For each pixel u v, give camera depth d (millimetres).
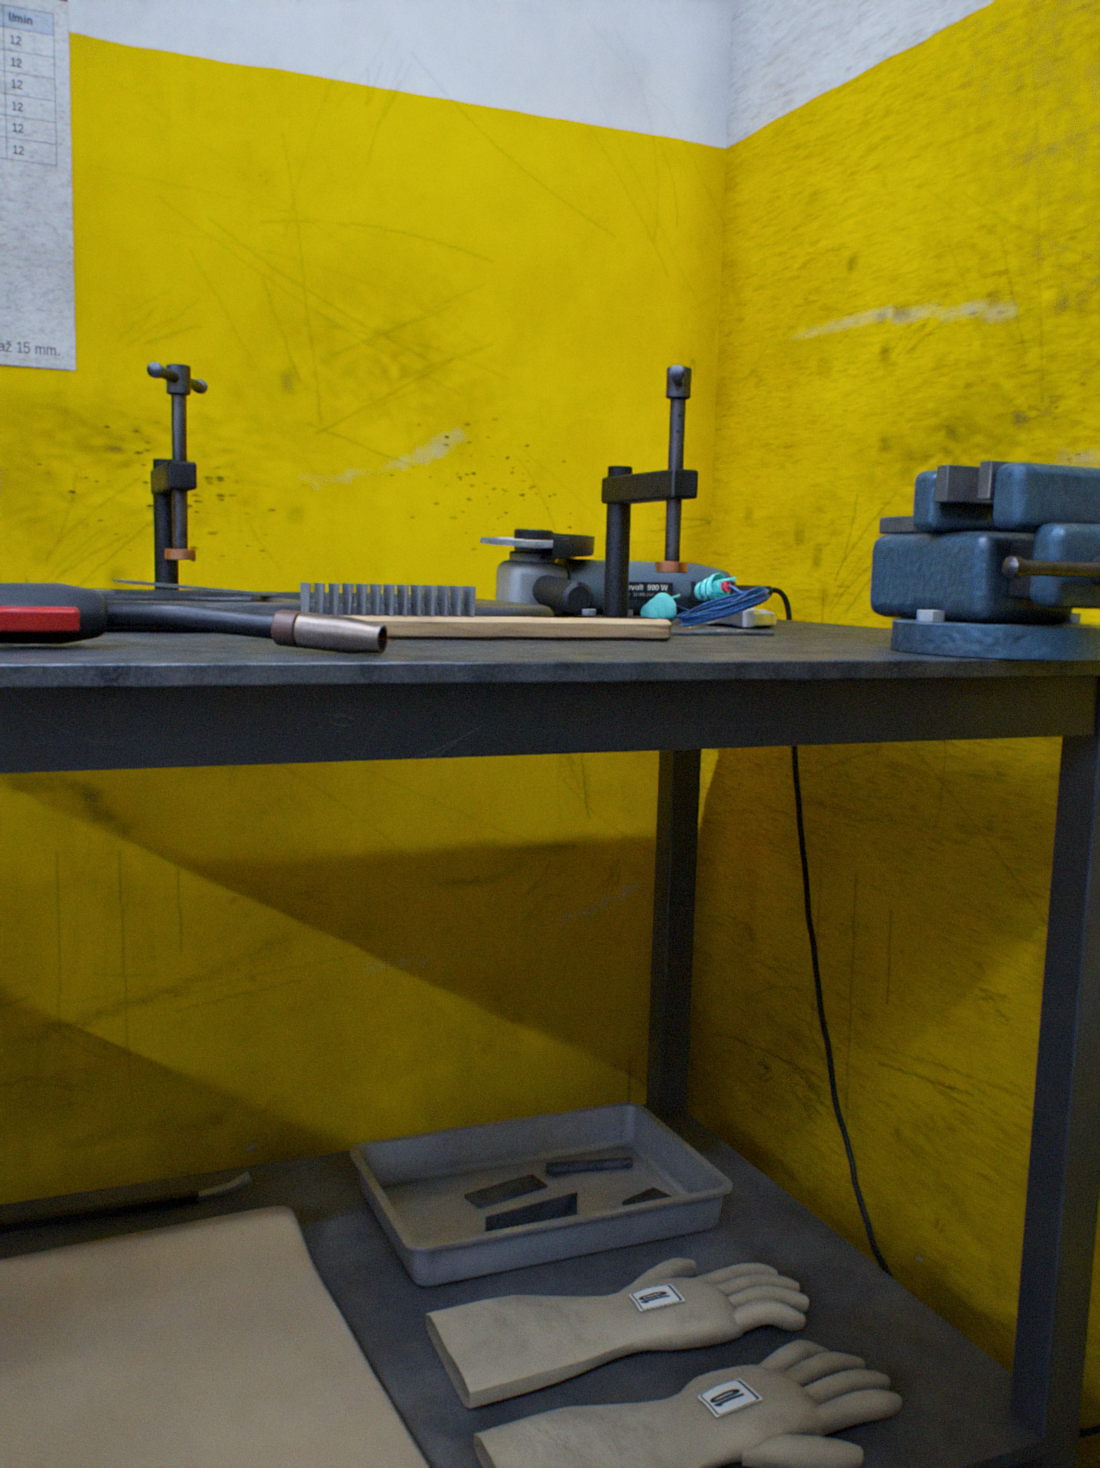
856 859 1509
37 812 1497
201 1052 1610
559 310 1668
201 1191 1395
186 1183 1429
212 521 1532
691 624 1204
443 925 1716
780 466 1633
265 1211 1311
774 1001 1679
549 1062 1806
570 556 1378
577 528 1718
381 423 1596
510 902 1750
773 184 1630
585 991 1814
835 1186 1565
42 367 1438
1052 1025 1017
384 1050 1706
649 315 1719
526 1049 1789
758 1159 1726
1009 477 831
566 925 1789
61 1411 1033
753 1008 1727
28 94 1397
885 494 1442
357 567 1608
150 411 1489
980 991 1322
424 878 1697
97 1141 1573
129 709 693
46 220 1420
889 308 1427
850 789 1516
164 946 1575
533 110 1621
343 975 1670
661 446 1751
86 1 1409
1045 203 1212
